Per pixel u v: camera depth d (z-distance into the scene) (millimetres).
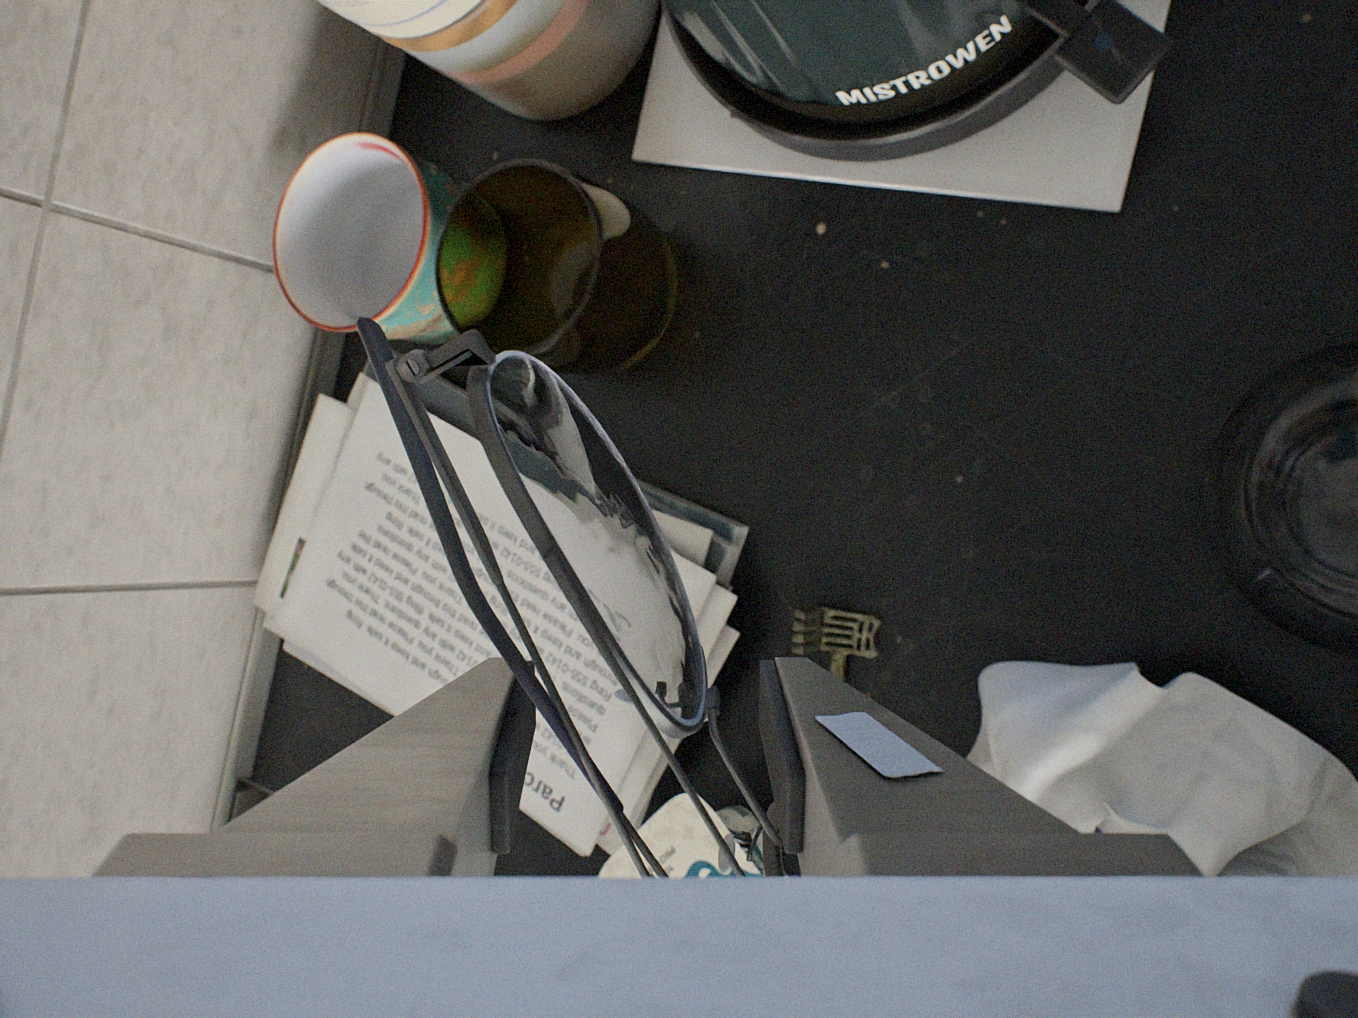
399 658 538
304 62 546
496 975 71
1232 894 80
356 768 120
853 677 470
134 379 506
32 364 463
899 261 469
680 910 78
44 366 468
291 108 545
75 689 516
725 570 485
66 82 449
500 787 127
